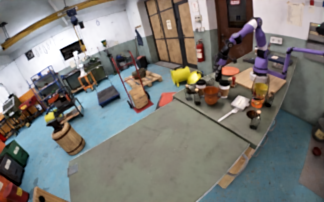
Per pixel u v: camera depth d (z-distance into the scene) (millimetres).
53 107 3924
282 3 842
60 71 3893
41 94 3648
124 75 4560
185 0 2393
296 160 915
